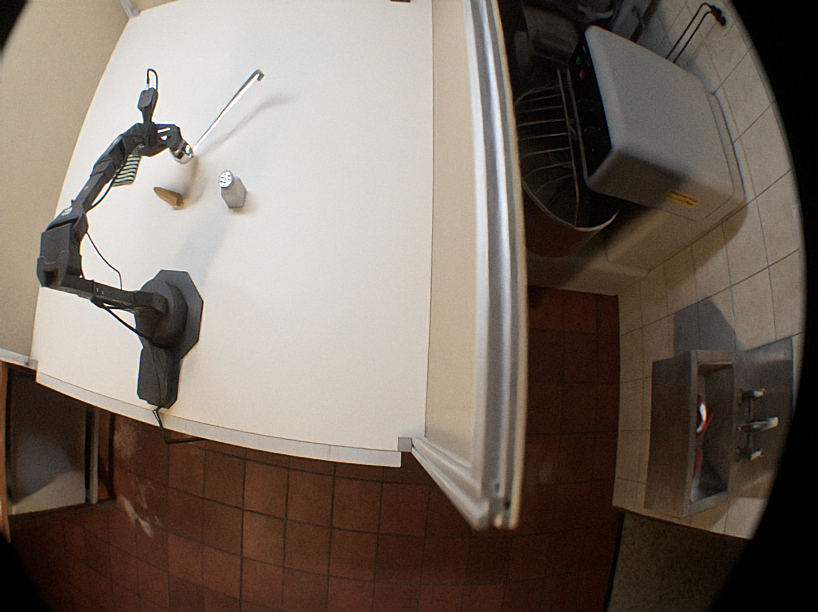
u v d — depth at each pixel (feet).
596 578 4.561
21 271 2.656
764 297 2.324
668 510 2.463
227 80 3.453
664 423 2.825
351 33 3.574
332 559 4.745
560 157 4.491
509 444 0.899
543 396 5.254
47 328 2.875
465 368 1.590
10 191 2.366
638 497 4.189
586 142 2.931
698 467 2.610
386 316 2.940
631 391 4.902
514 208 1.036
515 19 5.859
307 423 2.763
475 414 0.984
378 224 3.100
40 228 2.925
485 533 4.825
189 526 4.774
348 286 2.989
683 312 3.820
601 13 4.110
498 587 4.622
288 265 3.023
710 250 3.299
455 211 2.053
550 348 5.408
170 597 4.460
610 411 5.180
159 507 4.813
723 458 2.425
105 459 4.928
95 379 2.786
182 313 2.820
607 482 4.930
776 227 2.126
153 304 2.423
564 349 5.403
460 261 1.851
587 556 4.666
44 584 4.159
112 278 2.995
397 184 3.179
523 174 4.435
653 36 4.079
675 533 4.621
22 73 2.175
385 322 2.930
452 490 1.169
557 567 4.654
